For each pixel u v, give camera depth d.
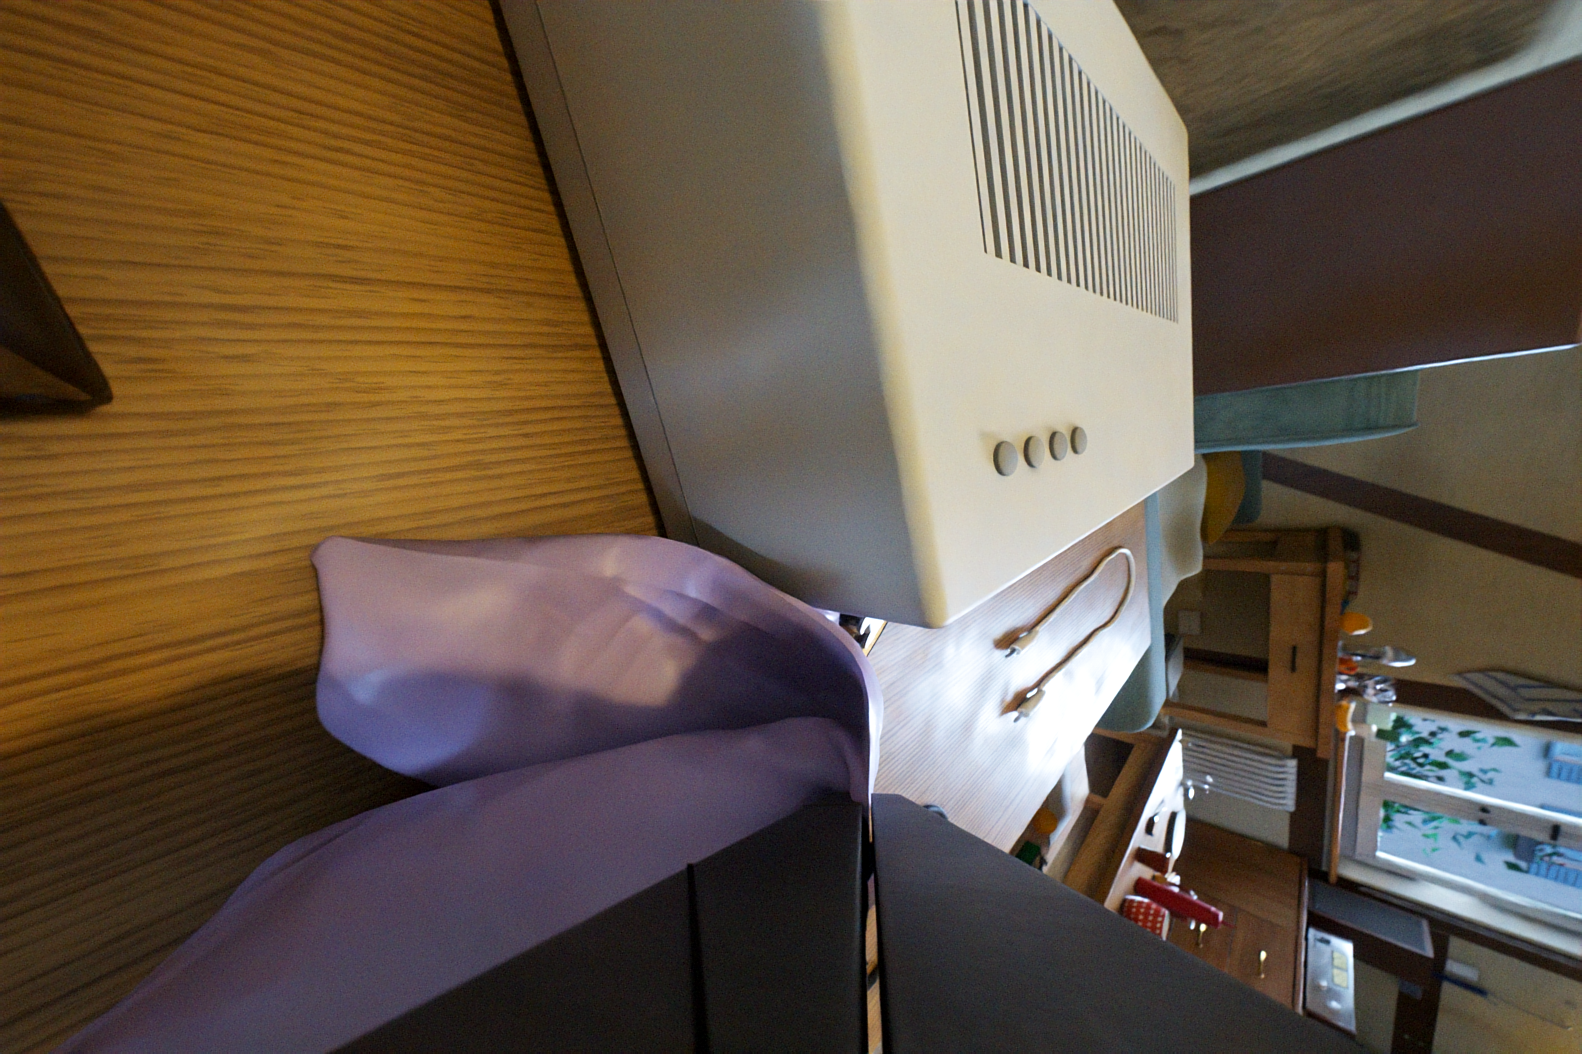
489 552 0.111
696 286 0.108
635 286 0.123
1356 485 1.852
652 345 0.127
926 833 0.061
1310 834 2.346
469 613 0.102
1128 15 0.209
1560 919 1.952
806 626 0.107
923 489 0.090
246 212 0.098
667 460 0.141
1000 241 0.107
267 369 0.100
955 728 0.300
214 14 0.094
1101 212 0.152
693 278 0.108
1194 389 0.347
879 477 0.093
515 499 0.132
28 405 0.082
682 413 0.128
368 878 0.066
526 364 0.133
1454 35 0.249
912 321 0.085
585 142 0.117
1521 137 0.234
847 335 0.087
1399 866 2.238
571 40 0.108
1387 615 1.916
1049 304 0.126
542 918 0.063
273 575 0.102
